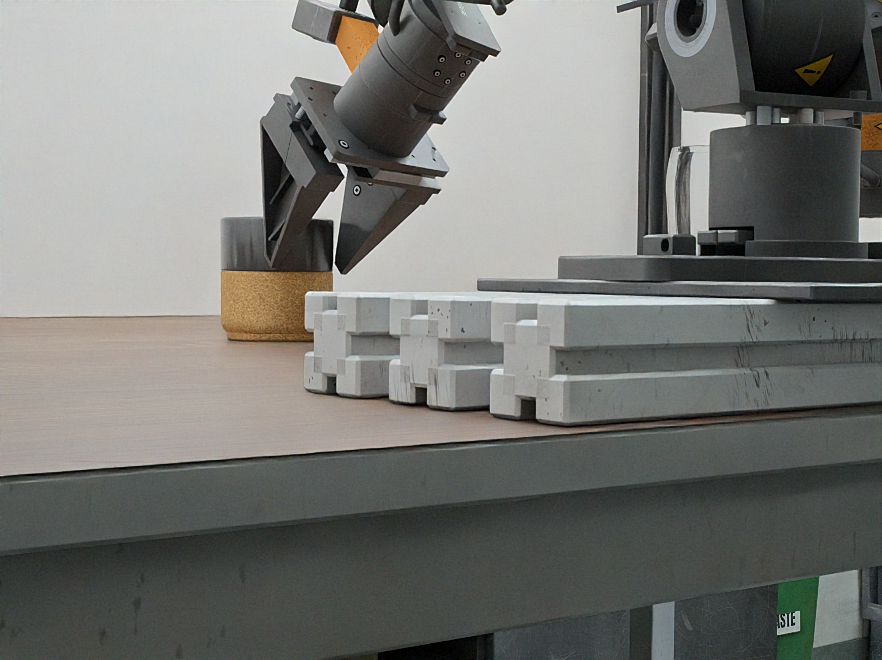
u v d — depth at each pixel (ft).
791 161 2.019
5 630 1.187
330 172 3.128
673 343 1.633
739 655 7.714
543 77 6.030
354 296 1.862
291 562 1.343
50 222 4.811
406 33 3.033
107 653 1.240
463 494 1.417
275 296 3.310
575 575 1.550
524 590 1.509
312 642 1.360
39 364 2.466
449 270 5.780
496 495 1.441
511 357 1.613
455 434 1.472
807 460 1.715
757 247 2.024
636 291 1.922
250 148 5.239
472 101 5.818
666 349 1.660
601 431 1.528
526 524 1.508
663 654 6.318
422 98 3.088
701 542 1.662
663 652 6.317
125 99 4.951
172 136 5.058
